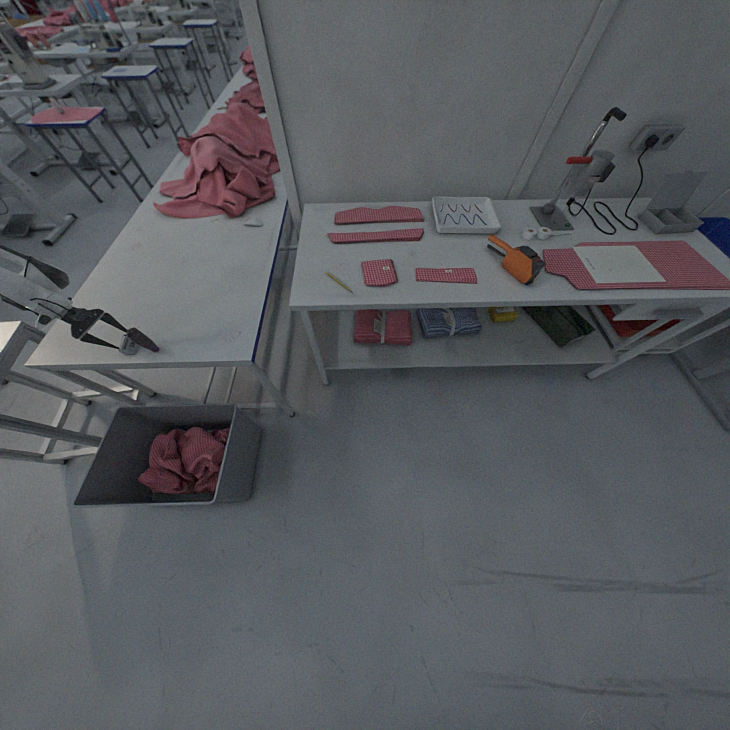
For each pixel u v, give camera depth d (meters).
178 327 1.053
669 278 1.047
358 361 1.557
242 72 2.801
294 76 0.984
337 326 1.691
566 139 1.180
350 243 1.180
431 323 1.550
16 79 2.705
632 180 1.342
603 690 1.057
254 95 2.252
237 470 1.250
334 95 1.033
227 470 1.151
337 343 1.624
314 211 1.310
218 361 0.974
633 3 0.856
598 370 1.682
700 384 1.702
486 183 1.338
